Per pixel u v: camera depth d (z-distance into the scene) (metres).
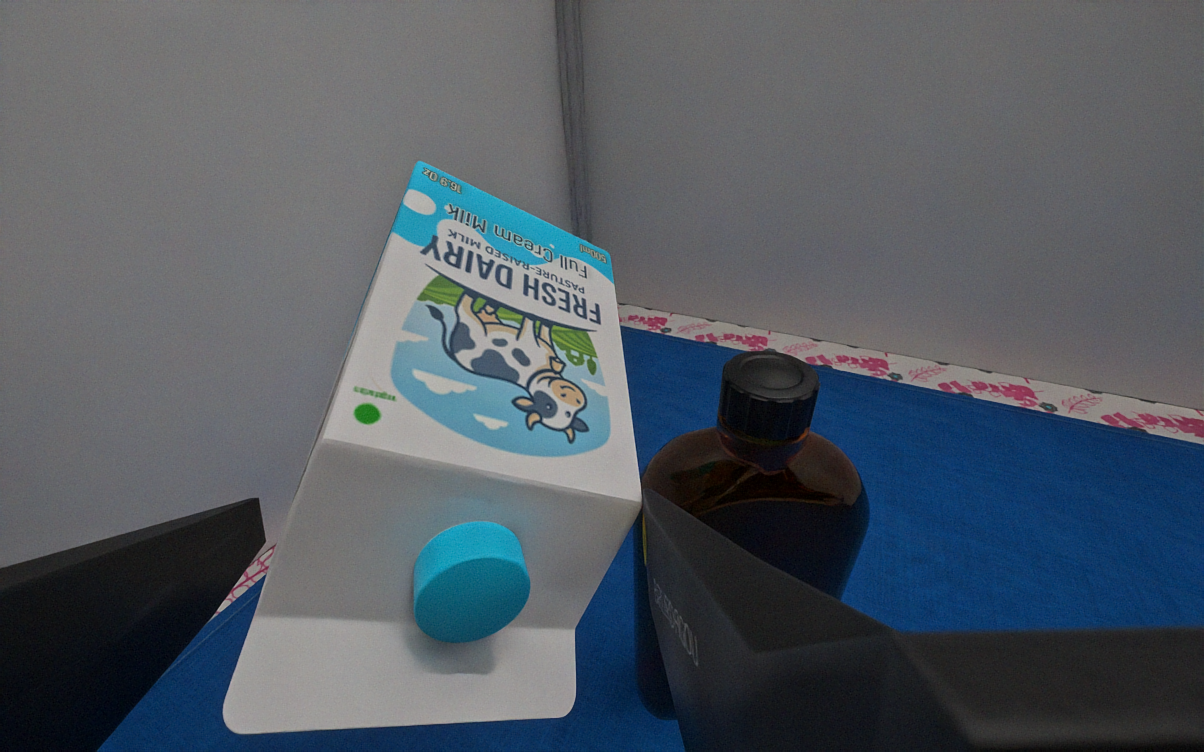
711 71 0.508
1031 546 0.343
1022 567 0.329
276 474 0.355
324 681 0.078
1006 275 0.479
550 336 0.112
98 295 0.249
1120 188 0.413
